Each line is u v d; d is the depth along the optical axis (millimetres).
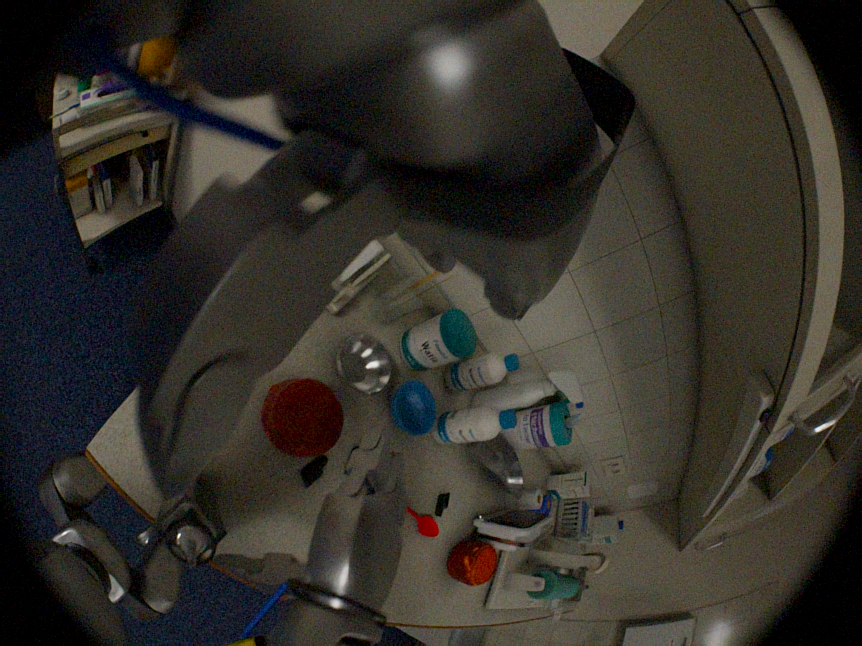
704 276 275
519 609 402
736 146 85
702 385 394
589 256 400
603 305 438
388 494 195
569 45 215
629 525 843
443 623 265
